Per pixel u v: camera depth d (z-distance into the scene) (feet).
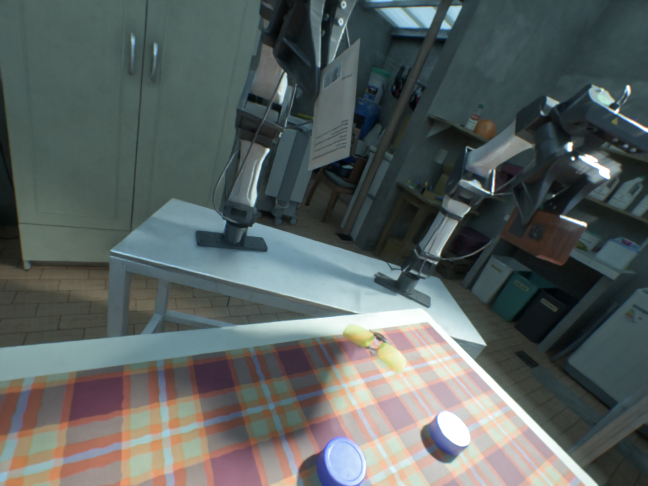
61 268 4.753
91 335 3.988
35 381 1.100
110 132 3.970
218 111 4.416
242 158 2.179
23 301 4.051
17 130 3.555
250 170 2.247
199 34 3.830
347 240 10.018
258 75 1.852
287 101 2.055
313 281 2.818
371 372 1.748
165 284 3.626
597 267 7.263
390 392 1.670
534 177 1.712
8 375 1.088
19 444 0.939
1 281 4.186
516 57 8.212
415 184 9.189
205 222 3.032
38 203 4.040
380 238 9.471
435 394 1.783
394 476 1.278
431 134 8.188
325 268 3.115
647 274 7.753
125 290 2.388
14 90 3.365
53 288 4.390
